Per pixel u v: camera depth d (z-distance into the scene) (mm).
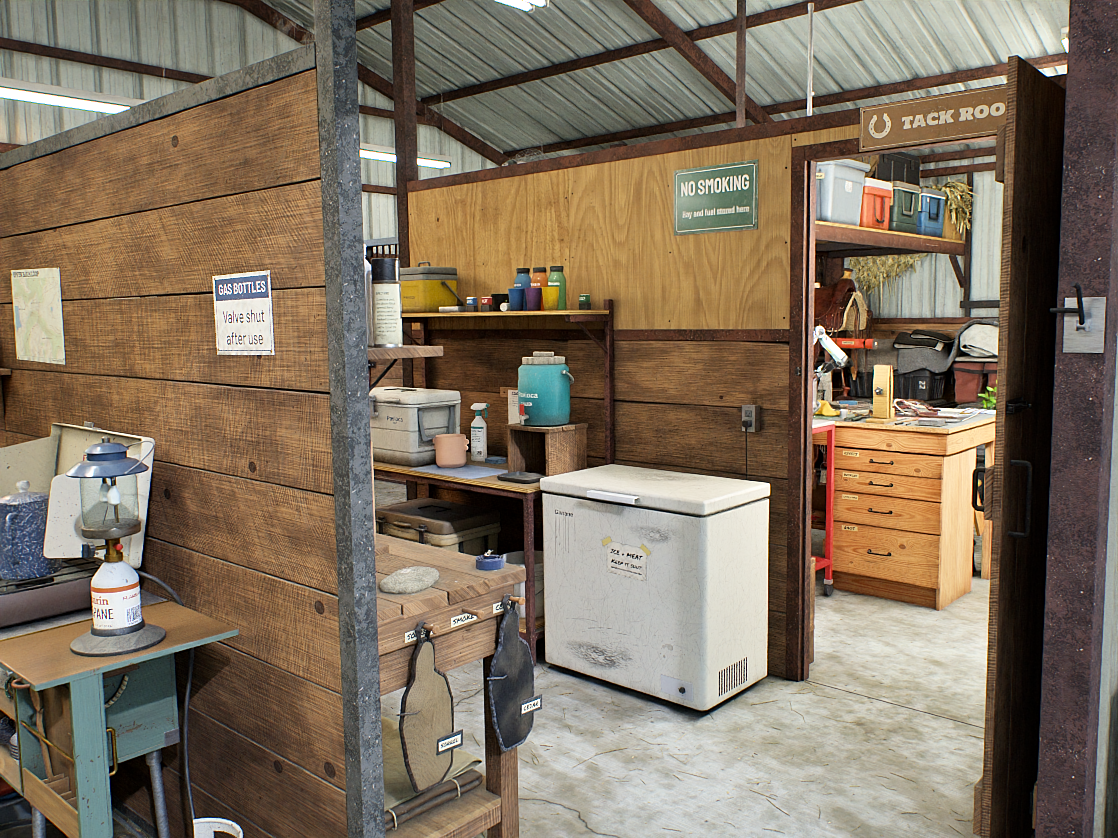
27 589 2246
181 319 2420
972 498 2400
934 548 4827
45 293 3004
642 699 3793
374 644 2064
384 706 3760
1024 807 2650
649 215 4243
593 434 4580
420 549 2774
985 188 8197
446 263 5179
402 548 2789
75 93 5215
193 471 2451
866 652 4282
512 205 4806
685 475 4040
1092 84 2010
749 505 3720
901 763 3227
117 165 2585
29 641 2138
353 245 1960
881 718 3586
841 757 3276
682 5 6957
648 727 3535
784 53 7309
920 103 3390
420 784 2289
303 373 2069
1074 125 2040
